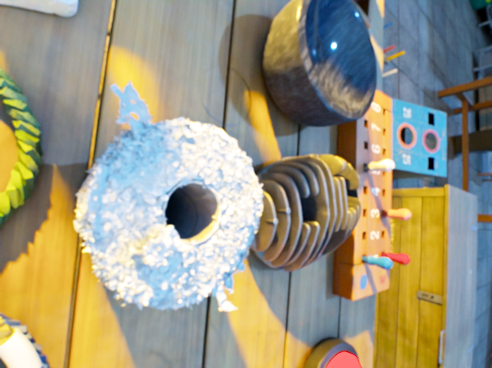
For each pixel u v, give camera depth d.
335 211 0.248
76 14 0.194
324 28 0.290
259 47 0.304
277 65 0.261
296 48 0.238
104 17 0.205
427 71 2.713
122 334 0.208
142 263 0.107
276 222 0.240
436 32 2.957
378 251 0.396
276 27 0.260
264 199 0.247
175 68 0.241
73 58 0.192
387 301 1.408
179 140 0.124
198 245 0.126
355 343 0.414
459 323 1.299
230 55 0.282
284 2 0.332
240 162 0.143
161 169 0.115
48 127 0.182
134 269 0.107
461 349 1.324
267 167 0.280
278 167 0.265
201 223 0.146
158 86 0.231
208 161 0.129
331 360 0.332
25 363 0.148
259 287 0.295
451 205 1.235
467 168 2.850
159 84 0.232
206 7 0.262
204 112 0.258
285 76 0.259
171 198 0.187
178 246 0.112
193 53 0.252
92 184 0.095
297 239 0.245
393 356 1.347
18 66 0.173
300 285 0.337
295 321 0.330
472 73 3.986
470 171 3.689
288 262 0.270
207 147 0.129
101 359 0.198
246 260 0.285
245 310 0.283
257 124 0.299
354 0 0.419
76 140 0.193
